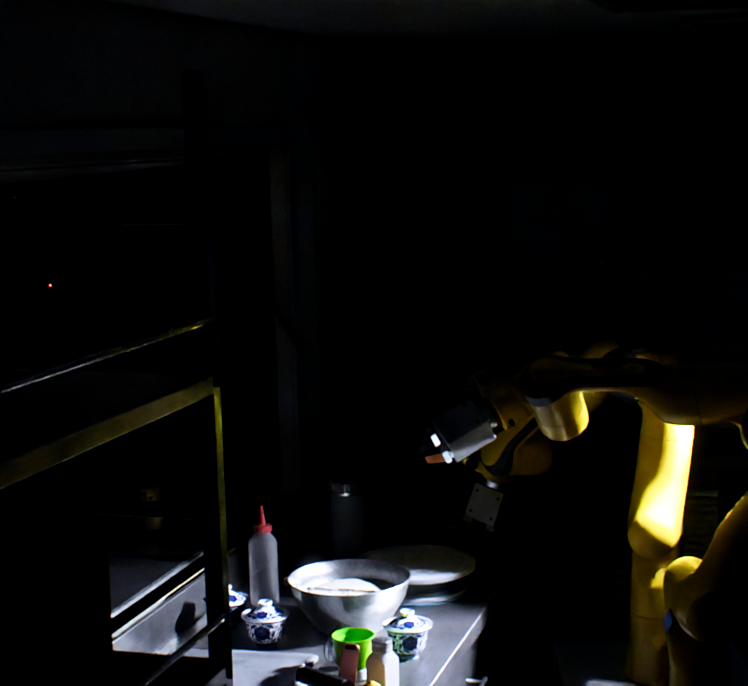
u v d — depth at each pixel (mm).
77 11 2706
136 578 3212
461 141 5228
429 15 3370
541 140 5148
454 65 5197
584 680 3207
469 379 5041
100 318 12802
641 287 5036
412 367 4897
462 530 3586
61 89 2653
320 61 4006
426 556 3416
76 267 12111
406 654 2937
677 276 4997
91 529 1867
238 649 3032
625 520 4827
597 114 5082
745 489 4698
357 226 9515
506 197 5210
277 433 5101
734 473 4701
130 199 9847
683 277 4992
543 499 4888
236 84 3439
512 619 3641
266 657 2952
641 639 3183
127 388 1808
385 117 4617
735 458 4674
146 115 2986
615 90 5054
